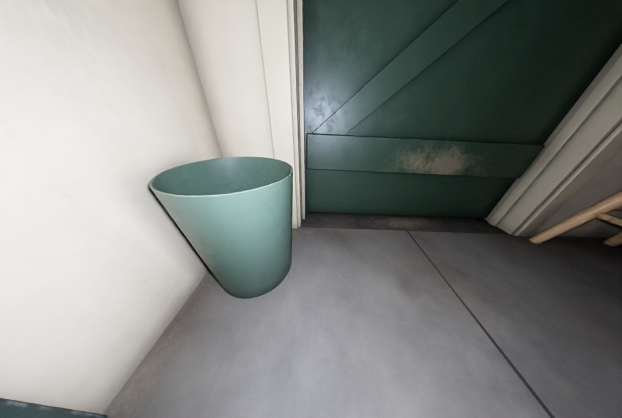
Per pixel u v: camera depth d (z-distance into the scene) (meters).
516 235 0.565
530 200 0.524
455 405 0.216
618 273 0.437
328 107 0.442
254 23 0.290
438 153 0.495
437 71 0.400
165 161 0.265
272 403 0.210
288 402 0.212
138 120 0.223
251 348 0.259
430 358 0.259
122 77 0.204
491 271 0.423
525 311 0.333
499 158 0.503
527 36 0.366
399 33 0.363
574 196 0.489
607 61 0.389
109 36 0.190
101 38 0.183
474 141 0.486
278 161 0.348
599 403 0.224
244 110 0.364
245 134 0.392
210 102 0.356
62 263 0.161
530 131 0.476
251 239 0.236
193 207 0.182
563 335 0.297
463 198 0.604
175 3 0.272
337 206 0.623
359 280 0.380
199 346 0.259
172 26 0.268
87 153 0.176
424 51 0.369
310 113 0.450
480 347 0.275
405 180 0.563
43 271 0.150
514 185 0.568
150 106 0.238
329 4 0.339
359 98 0.418
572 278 0.414
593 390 0.235
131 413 0.198
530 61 0.389
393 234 0.545
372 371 0.242
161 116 0.255
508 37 0.367
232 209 0.195
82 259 0.175
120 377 0.214
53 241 0.155
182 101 0.293
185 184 0.283
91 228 0.181
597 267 0.453
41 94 0.145
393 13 0.346
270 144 0.405
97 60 0.181
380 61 0.389
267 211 0.230
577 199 0.495
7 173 0.131
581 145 0.426
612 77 0.379
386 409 0.210
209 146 0.369
